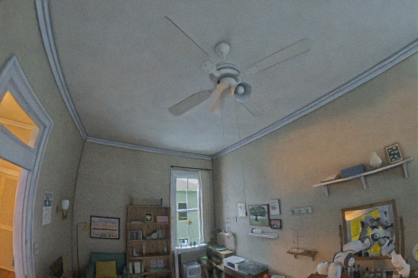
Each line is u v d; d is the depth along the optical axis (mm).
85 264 1920
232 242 3035
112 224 2546
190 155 4110
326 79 1631
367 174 1317
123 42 1130
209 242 3461
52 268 840
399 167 1012
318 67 1465
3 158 590
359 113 1509
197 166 4122
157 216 2939
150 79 1603
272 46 1269
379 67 1256
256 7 938
